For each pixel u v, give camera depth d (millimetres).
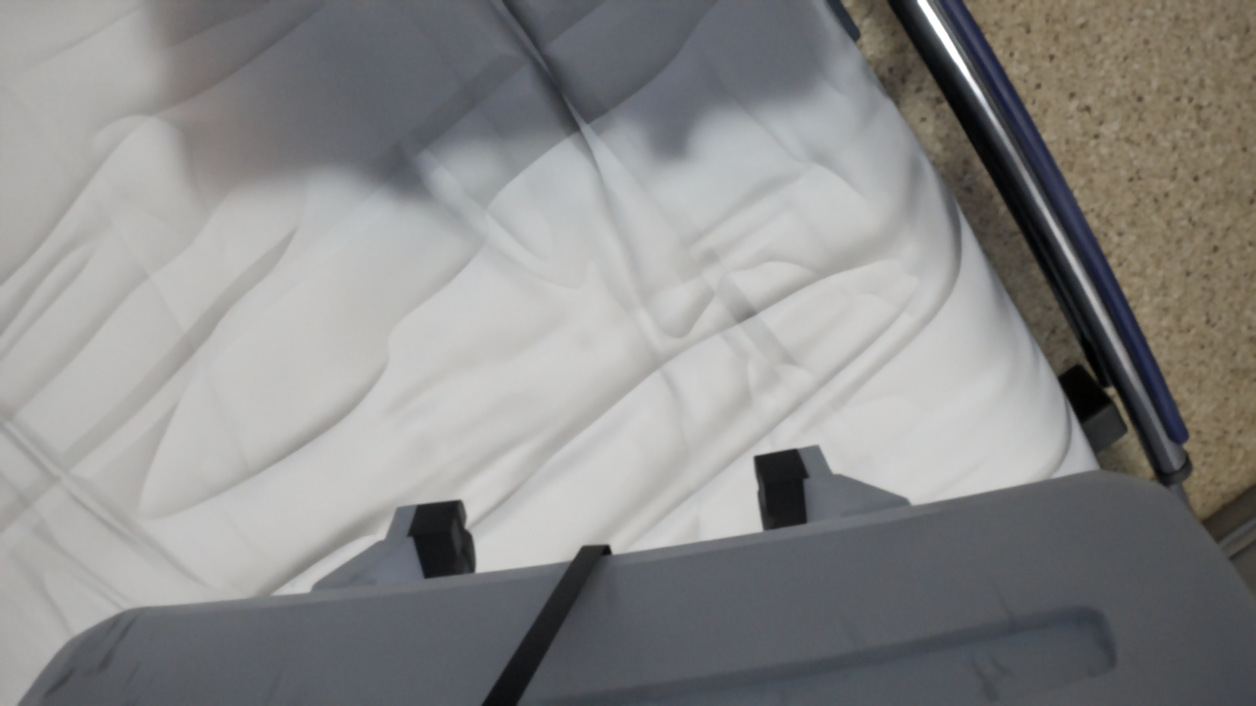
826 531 162
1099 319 508
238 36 291
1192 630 120
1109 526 148
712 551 162
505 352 345
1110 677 116
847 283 338
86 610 390
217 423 351
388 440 358
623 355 348
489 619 152
